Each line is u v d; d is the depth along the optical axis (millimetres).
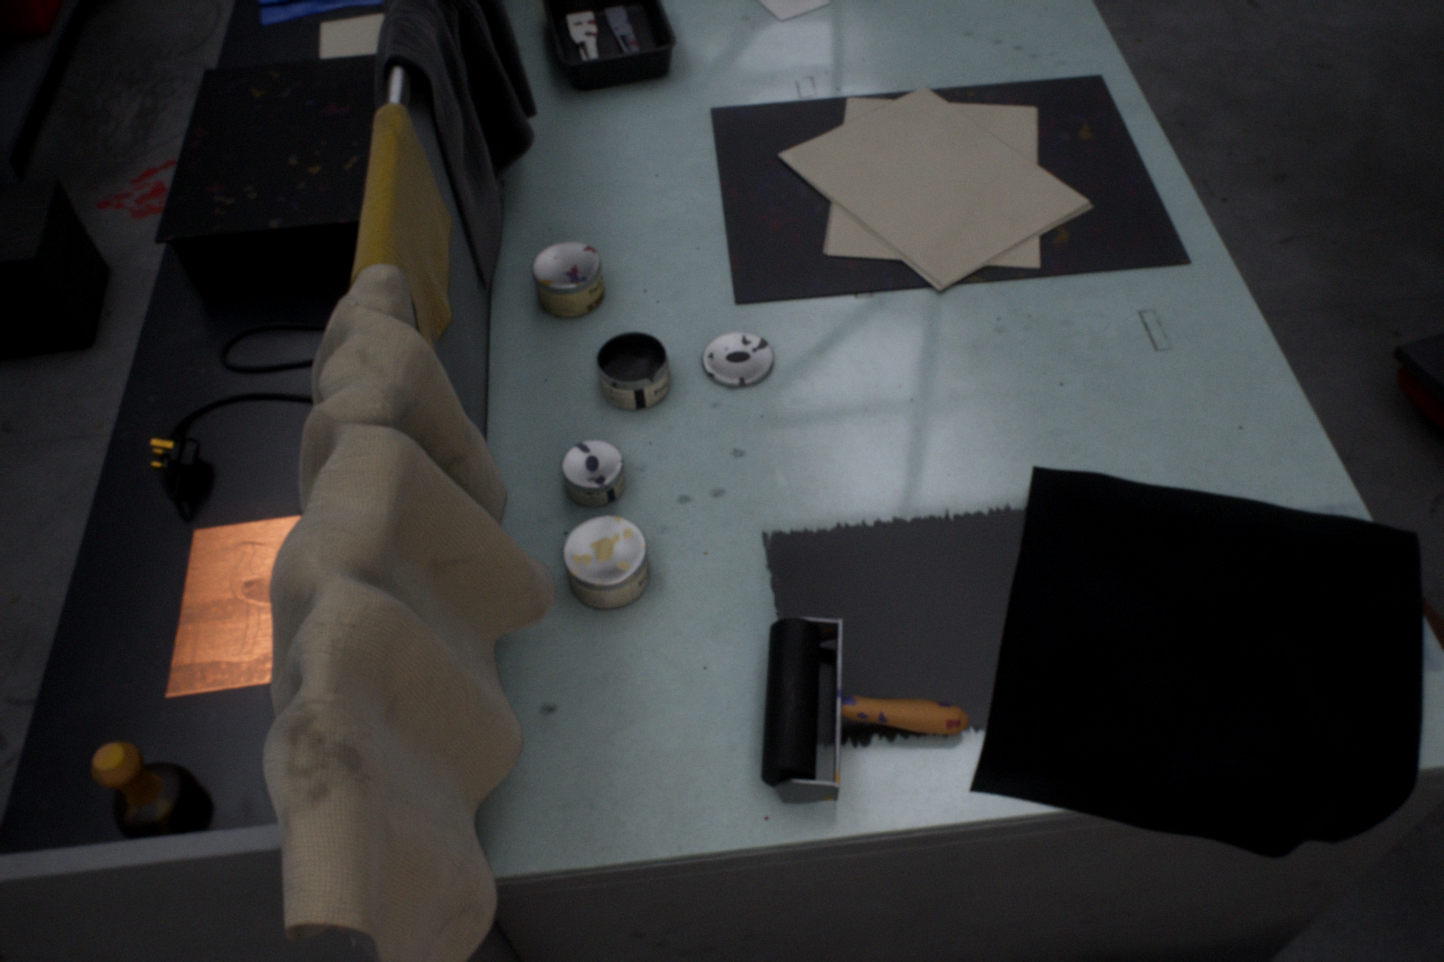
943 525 1229
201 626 1187
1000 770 1062
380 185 1037
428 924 823
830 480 1271
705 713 1109
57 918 984
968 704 1104
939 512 1240
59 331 2674
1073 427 1303
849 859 1069
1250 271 2736
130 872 926
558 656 1152
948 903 1197
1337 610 1150
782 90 1706
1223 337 1377
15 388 2657
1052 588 1173
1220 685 1104
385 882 747
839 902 1159
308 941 1089
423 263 1082
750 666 1138
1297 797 1041
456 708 885
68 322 2659
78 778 1093
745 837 1035
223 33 3518
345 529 800
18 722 2145
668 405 1345
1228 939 1413
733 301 1445
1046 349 1376
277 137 1533
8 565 2359
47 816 1071
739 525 1240
